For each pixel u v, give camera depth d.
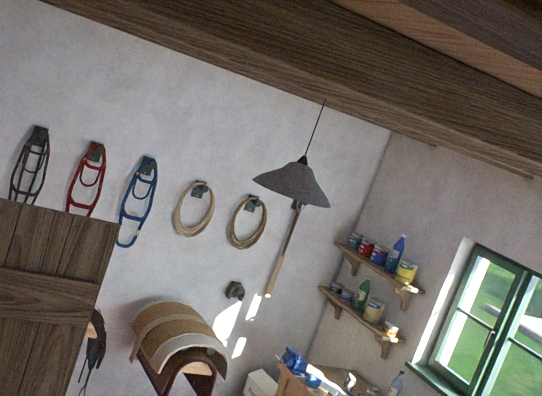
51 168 4.312
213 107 4.645
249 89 4.717
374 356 4.888
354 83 1.283
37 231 1.799
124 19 1.956
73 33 4.138
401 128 3.569
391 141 5.282
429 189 4.801
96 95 4.299
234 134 4.766
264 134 4.862
